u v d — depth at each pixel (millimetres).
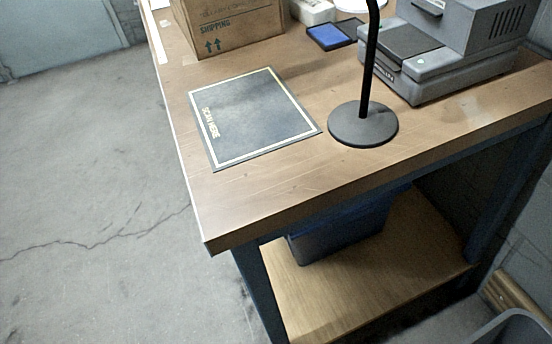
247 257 563
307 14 872
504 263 1064
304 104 673
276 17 847
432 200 1319
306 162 567
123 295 1378
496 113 606
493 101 629
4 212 1746
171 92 748
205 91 734
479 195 1064
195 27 777
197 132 646
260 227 511
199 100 713
